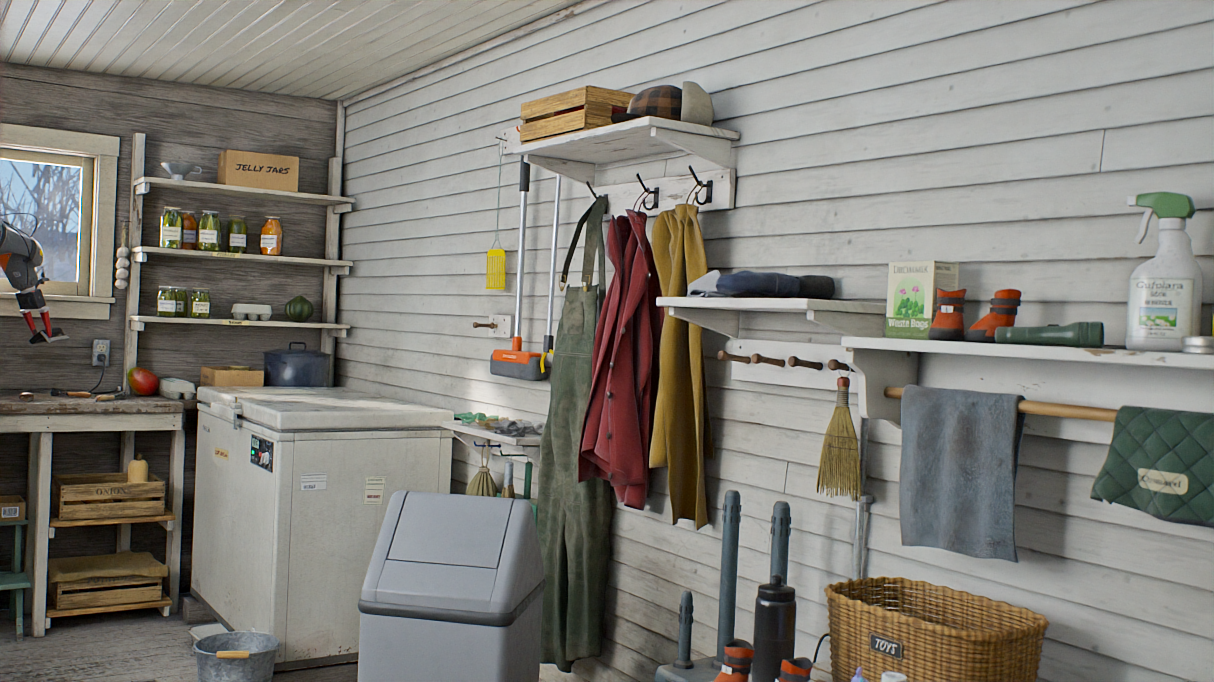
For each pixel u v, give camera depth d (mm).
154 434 4686
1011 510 1874
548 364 3434
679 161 2905
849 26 2393
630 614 3019
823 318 2160
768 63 2614
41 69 4399
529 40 3606
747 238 2665
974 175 2102
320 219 5045
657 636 2922
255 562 3656
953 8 2161
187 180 4720
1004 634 1734
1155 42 1811
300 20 3595
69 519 4120
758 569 2587
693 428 2766
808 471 2462
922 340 1925
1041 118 1985
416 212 4344
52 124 4427
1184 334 1665
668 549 2881
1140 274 1708
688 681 2346
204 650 3391
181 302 4572
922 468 2023
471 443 3666
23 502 4139
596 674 3153
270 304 4935
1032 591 1968
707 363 2777
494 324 3684
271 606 3497
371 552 3668
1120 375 1817
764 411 2587
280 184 4639
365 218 4813
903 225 2245
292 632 3531
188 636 4166
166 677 3701
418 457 3748
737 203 2690
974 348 1830
